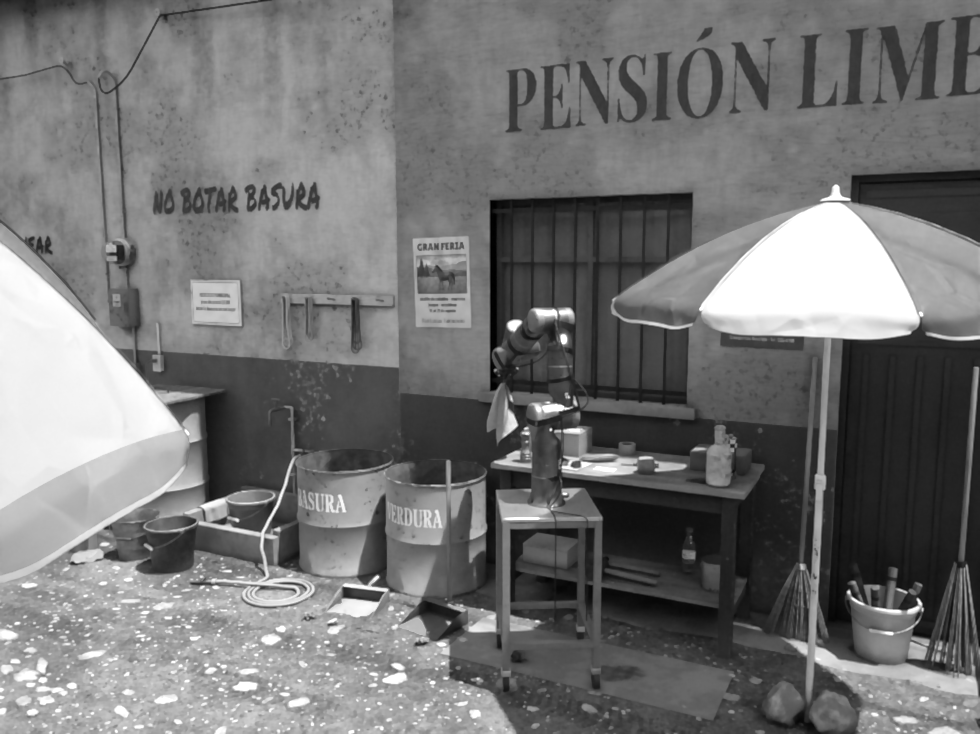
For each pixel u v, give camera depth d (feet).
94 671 11.665
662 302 8.884
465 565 14.260
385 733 10.151
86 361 4.930
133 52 18.293
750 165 12.751
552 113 14.077
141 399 5.239
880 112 11.865
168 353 18.931
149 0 17.898
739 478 12.271
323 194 16.452
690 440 13.697
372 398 16.510
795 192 12.513
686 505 12.035
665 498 12.165
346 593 14.227
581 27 13.682
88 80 19.027
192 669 11.755
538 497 11.245
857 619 11.967
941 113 11.529
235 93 17.131
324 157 16.327
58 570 15.443
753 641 12.527
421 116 15.239
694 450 12.761
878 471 12.680
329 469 16.428
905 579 12.669
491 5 14.357
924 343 12.168
